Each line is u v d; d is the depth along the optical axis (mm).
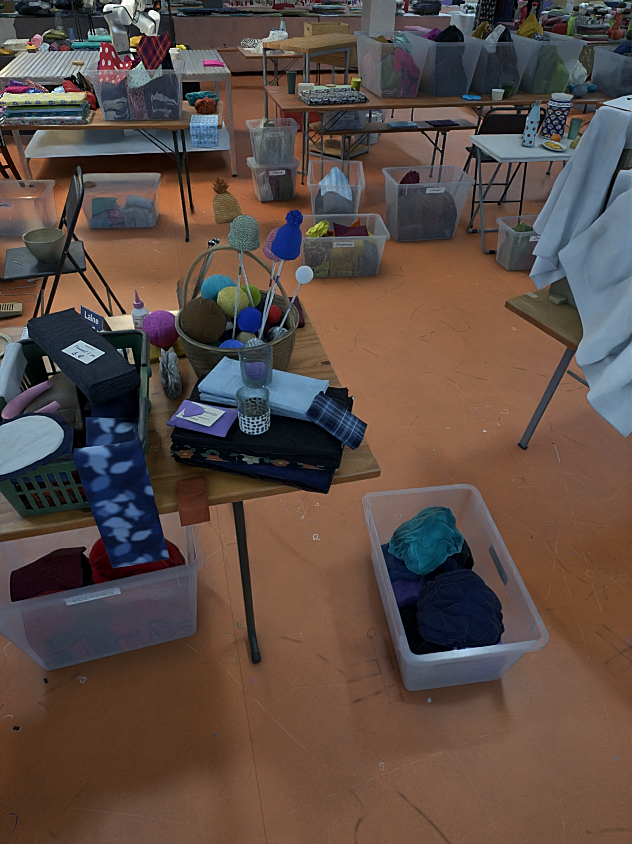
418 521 1724
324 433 1140
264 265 1284
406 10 9282
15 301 3275
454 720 1543
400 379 2754
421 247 3970
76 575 1505
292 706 1564
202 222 4250
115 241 3953
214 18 8407
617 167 1523
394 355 2915
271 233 1207
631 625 1770
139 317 1562
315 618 1769
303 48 4527
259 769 1443
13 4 8251
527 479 2250
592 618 1787
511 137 3762
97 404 1159
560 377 2093
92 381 1096
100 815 1361
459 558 1748
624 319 1483
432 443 2403
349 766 1452
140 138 5159
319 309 3268
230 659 1663
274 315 1461
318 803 1388
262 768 1445
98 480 1034
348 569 1910
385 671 1644
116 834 1333
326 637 1721
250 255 1278
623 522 2089
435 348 2973
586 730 1529
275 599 1818
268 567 1910
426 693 1597
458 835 1343
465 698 1589
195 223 4232
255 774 1434
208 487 1163
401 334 3074
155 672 1629
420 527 1689
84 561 1666
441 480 2237
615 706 1579
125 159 5435
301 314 1671
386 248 3945
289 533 2022
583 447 2401
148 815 1363
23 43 5535
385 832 1345
